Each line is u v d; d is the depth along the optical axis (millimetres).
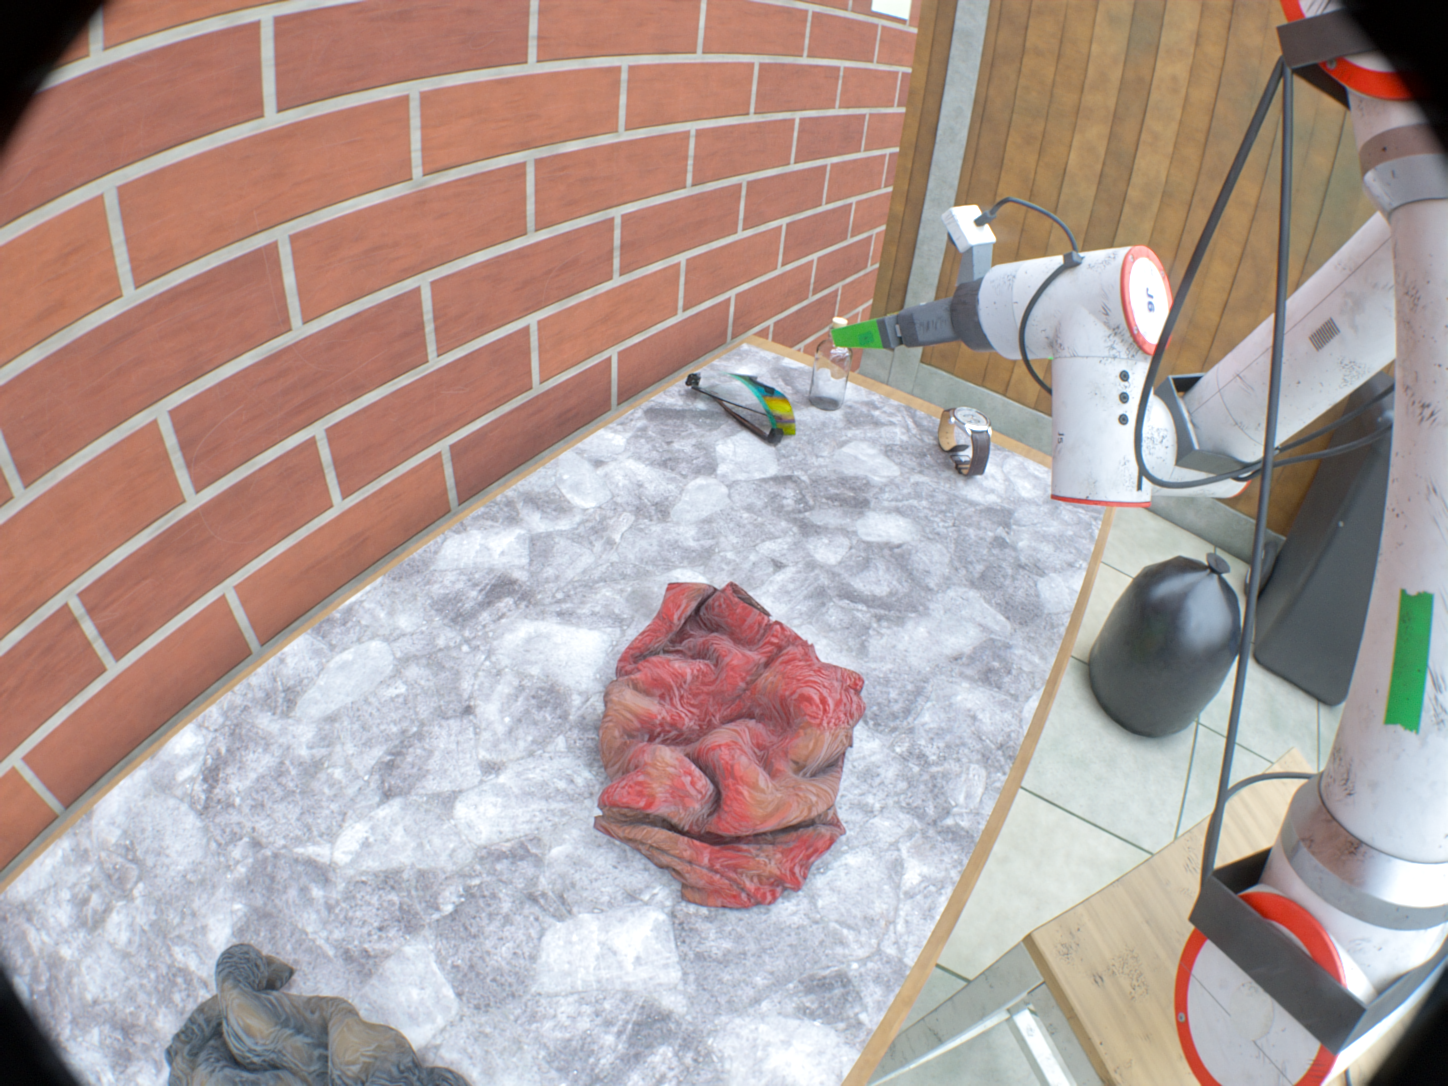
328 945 332
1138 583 1467
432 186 460
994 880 1255
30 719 315
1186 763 1468
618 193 632
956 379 2442
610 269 677
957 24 1728
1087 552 655
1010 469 748
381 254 453
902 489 699
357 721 450
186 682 441
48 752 333
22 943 257
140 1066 236
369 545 568
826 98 850
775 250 929
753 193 821
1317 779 235
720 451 718
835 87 854
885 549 630
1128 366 443
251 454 431
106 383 309
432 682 483
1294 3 156
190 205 308
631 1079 305
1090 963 377
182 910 321
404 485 577
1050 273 473
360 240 432
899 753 475
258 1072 235
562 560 586
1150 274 434
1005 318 515
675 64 598
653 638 474
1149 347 439
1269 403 217
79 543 327
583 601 555
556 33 469
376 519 564
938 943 374
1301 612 1539
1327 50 148
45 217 225
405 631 514
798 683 435
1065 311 464
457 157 464
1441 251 139
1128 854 1291
